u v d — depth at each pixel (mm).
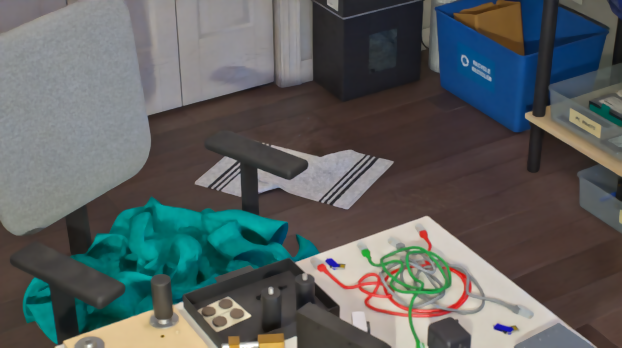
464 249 2109
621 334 3013
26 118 2271
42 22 2266
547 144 3878
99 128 2436
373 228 3446
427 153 3830
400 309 1957
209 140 2526
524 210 3529
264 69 4216
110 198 3597
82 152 2410
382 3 4034
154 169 3748
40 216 2354
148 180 3689
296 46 4191
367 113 4074
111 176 2492
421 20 4169
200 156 3820
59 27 2293
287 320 1929
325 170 3706
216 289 1982
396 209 3535
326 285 2016
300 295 1910
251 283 2018
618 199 3511
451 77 4164
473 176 3701
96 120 2424
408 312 1934
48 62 2286
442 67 4194
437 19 4117
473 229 3439
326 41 4126
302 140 3908
